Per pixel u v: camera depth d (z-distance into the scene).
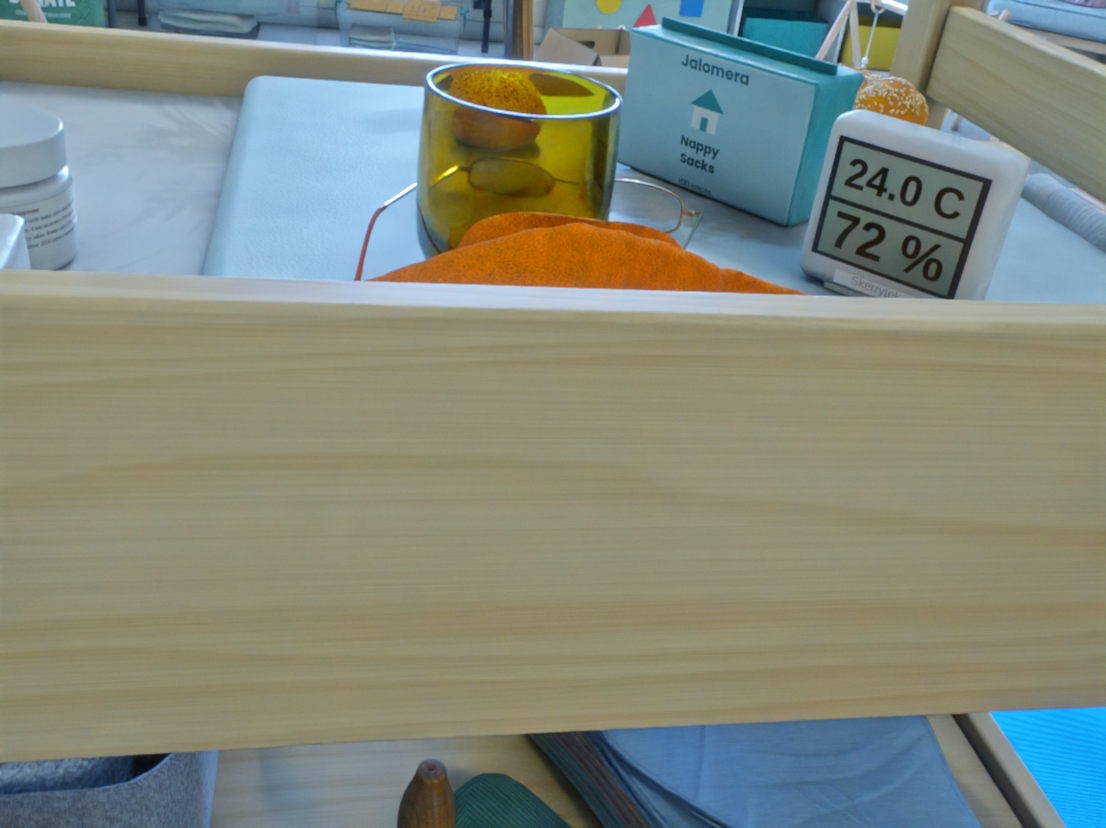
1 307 0.259
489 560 0.321
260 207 0.523
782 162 0.561
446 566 0.320
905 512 0.339
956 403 0.320
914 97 0.656
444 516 0.311
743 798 0.598
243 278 0.280
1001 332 0.310
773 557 0.339
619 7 4.274
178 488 0.291
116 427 0.279
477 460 0.303
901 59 0.840
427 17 3.705
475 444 0.300
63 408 0.274
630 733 0.630
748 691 0.368
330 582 0.316
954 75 0.784
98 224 0.554
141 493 0.290
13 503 0.286
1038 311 0.320
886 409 0.317
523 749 0.704
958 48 0.780
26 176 0.472
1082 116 0.652
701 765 0.616
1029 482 0.341
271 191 0.542
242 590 0.312
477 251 0.391
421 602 0.325
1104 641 0.385
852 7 3.193
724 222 0.573
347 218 0.523
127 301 0.264
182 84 0.755
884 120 0.478
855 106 0.643
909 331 0.305
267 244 0.487
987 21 0.750
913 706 0.386
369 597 0.321
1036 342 0.314
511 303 0.285
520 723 0.358
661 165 0.612
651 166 0.618
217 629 0.318
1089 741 1.468
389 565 0.316
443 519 0.311
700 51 0.572
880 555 0.346
